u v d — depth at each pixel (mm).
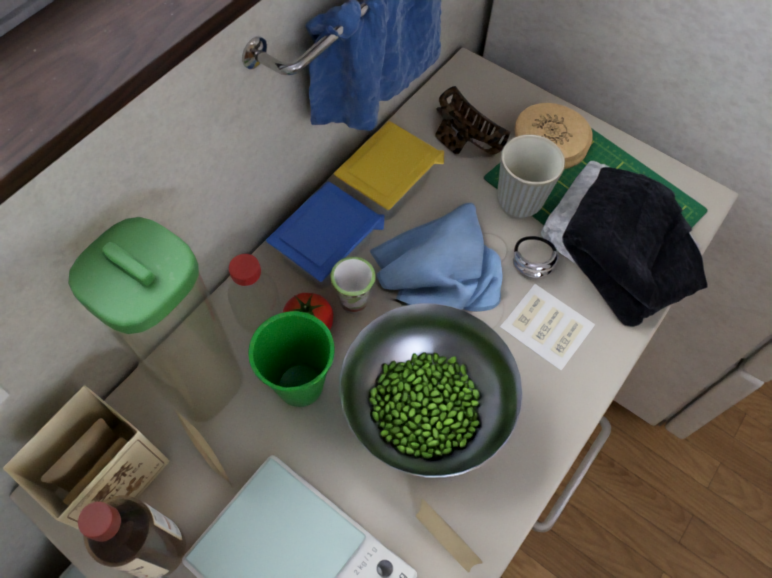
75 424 650
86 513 509
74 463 625
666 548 1464
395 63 724
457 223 808
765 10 732
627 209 782
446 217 842
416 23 724
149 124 566
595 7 869
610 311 789
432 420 702
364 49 665
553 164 802
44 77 507
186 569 652
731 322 1128
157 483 692
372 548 640
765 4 728
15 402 625
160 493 687
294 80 707
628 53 887
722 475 1541
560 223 810
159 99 559
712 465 1552
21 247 524
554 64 980
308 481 694
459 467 664
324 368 645
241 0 557
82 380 696
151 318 505
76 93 499
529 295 798
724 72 817
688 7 788
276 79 680
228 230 769
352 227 784
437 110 922
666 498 1516
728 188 878
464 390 723
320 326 667
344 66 684
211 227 736
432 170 891
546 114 909
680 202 864
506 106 947
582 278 811
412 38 736
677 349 1278
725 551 1459
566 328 776
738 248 1003
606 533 1480
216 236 755
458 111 936
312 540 638
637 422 1604
